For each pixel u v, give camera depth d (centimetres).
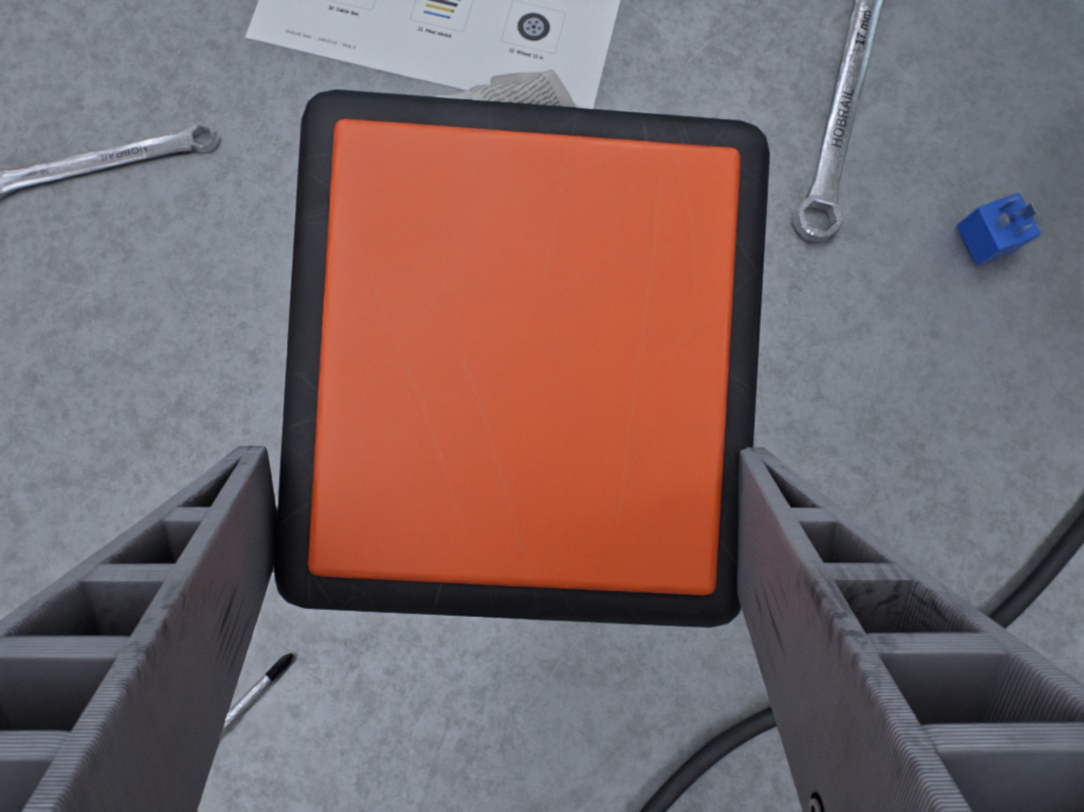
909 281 49.3
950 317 49.0
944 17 53.2
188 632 8.5
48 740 6.6
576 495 11.0
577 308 11.0
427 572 10.9
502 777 42.8
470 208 10.9
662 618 11.5
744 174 11.4
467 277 10.9
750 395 11.6
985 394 48.0
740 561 11.3
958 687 8.0
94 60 50.5
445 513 10.9
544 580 11.0
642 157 11.1
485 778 42.8
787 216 49.9
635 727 43.6
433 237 10.9
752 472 10.9
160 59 50.6
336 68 50.9
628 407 11.0
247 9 51.6
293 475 11.2
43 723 7.9
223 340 47.1
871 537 9.5
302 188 11.3
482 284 10.9
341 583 11.2
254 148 49.6
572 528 11.0
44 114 49.6
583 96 51.1
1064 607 45.6
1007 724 6.9
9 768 6.5
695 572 11.1
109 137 49.5
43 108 49.7
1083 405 48.1
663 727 43.6
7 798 6.7
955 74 52.4
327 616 44.2
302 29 51.3
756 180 11.5
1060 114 52.0
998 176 51.0
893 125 51.5
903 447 47.2
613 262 11.0
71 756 6.4
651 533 11.1
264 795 42.3
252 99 50.3
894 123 51.5
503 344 11.0
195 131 49.2
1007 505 46.7
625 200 11.0
